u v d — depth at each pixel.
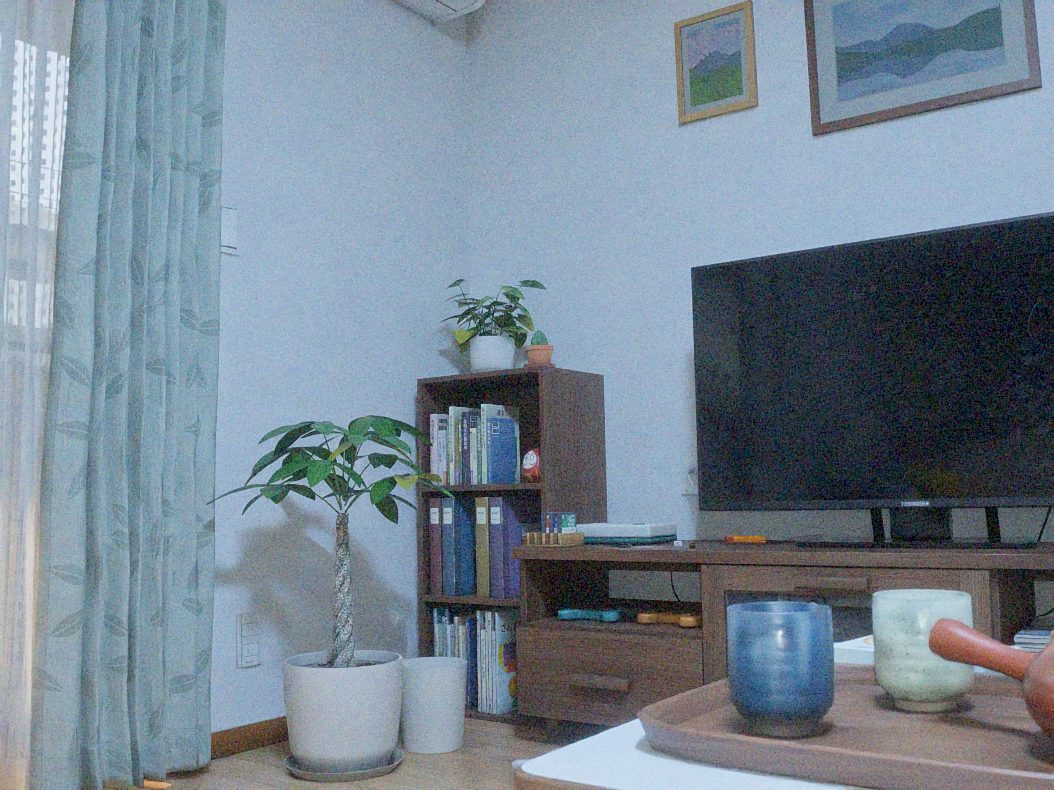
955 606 0.735
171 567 2.089
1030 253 2.019
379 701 2.148
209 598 2.198
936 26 2.404
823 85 2.561
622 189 2.903
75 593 1.926
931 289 2.129
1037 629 1.878
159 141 2.147
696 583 2.689
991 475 2.036
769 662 0.674
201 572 2.196
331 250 2.733
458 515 2.818
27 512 1.911
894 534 2.161
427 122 3.098
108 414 2.047
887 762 0.562
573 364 2.961
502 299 3.128
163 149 2.142
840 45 2.541
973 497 2.053
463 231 3.205
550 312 3.020
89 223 1.987
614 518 2.847
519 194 3.117
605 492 2.846
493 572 2.706
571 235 2.995
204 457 2.209
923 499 2.111
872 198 2.483
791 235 2.599
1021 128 2.292
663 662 2.189
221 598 2.363
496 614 2.695
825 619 0.685
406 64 3.037
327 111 2.756
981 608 1.825
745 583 2.093
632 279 2.865
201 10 2.235
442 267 3.108
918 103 2.415
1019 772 0.521
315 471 2.091
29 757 1.882
